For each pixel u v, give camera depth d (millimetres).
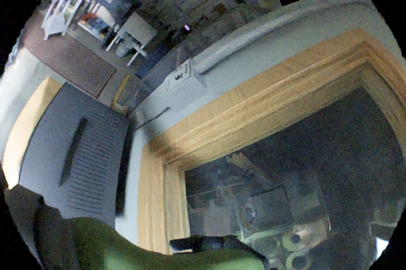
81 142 243
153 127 394
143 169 305
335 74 147
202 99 304
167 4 1652
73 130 233
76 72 1116
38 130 147
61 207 143
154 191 268
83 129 258
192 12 1854
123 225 289
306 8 162
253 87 210
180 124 287
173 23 1982
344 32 123
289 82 183
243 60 280
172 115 353
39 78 635
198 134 258
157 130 370
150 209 247
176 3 1595
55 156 174
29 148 117
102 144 294
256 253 65
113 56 1782
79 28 1182
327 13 172
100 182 249
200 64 283
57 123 197
